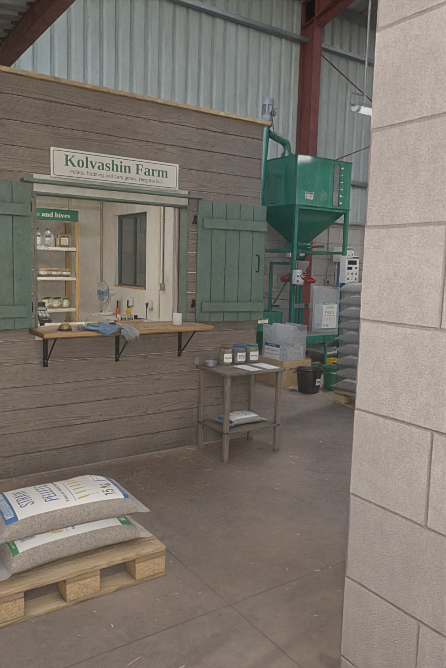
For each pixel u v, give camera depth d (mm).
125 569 2600
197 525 3055
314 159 7246
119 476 3718
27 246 3417
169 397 4176
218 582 2515
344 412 5513
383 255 1495
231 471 3863
